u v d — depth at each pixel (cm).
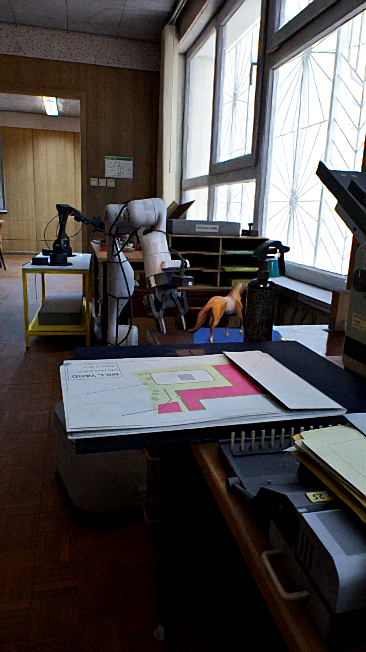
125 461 148.8
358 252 91.0
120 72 491.2
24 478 177.9
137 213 115.5
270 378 78.7
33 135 912.1
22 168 922.3
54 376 285.6
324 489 42.8
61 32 467.3
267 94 268.9
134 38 483.3
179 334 134.6
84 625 116.3
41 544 143.6
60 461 169.0
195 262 237.3
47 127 913.5
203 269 213.7
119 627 116.2
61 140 926.9
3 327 392.8
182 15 409.5
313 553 36.7
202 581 121.6
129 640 112.8
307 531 37.6
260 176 280.7
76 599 124.0
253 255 110.1
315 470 44.4
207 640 113.7
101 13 423.9
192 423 62.4
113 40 480.7
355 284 86.8
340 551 34.5
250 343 103.8
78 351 92.8
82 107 489.6
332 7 199.7
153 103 507.2
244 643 113.3
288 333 141.1
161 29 455.9
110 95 494.5
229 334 135.5
